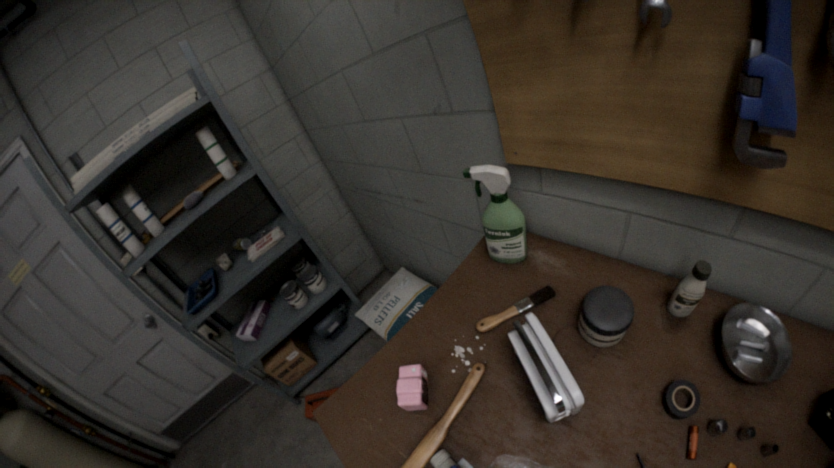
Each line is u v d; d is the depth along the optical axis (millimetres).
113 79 766
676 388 210
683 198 278
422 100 641
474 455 308
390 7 501
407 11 481
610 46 248
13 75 418
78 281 806
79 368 797
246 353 1161
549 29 300
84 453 631
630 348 313
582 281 462
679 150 242
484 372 393
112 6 645
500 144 547
